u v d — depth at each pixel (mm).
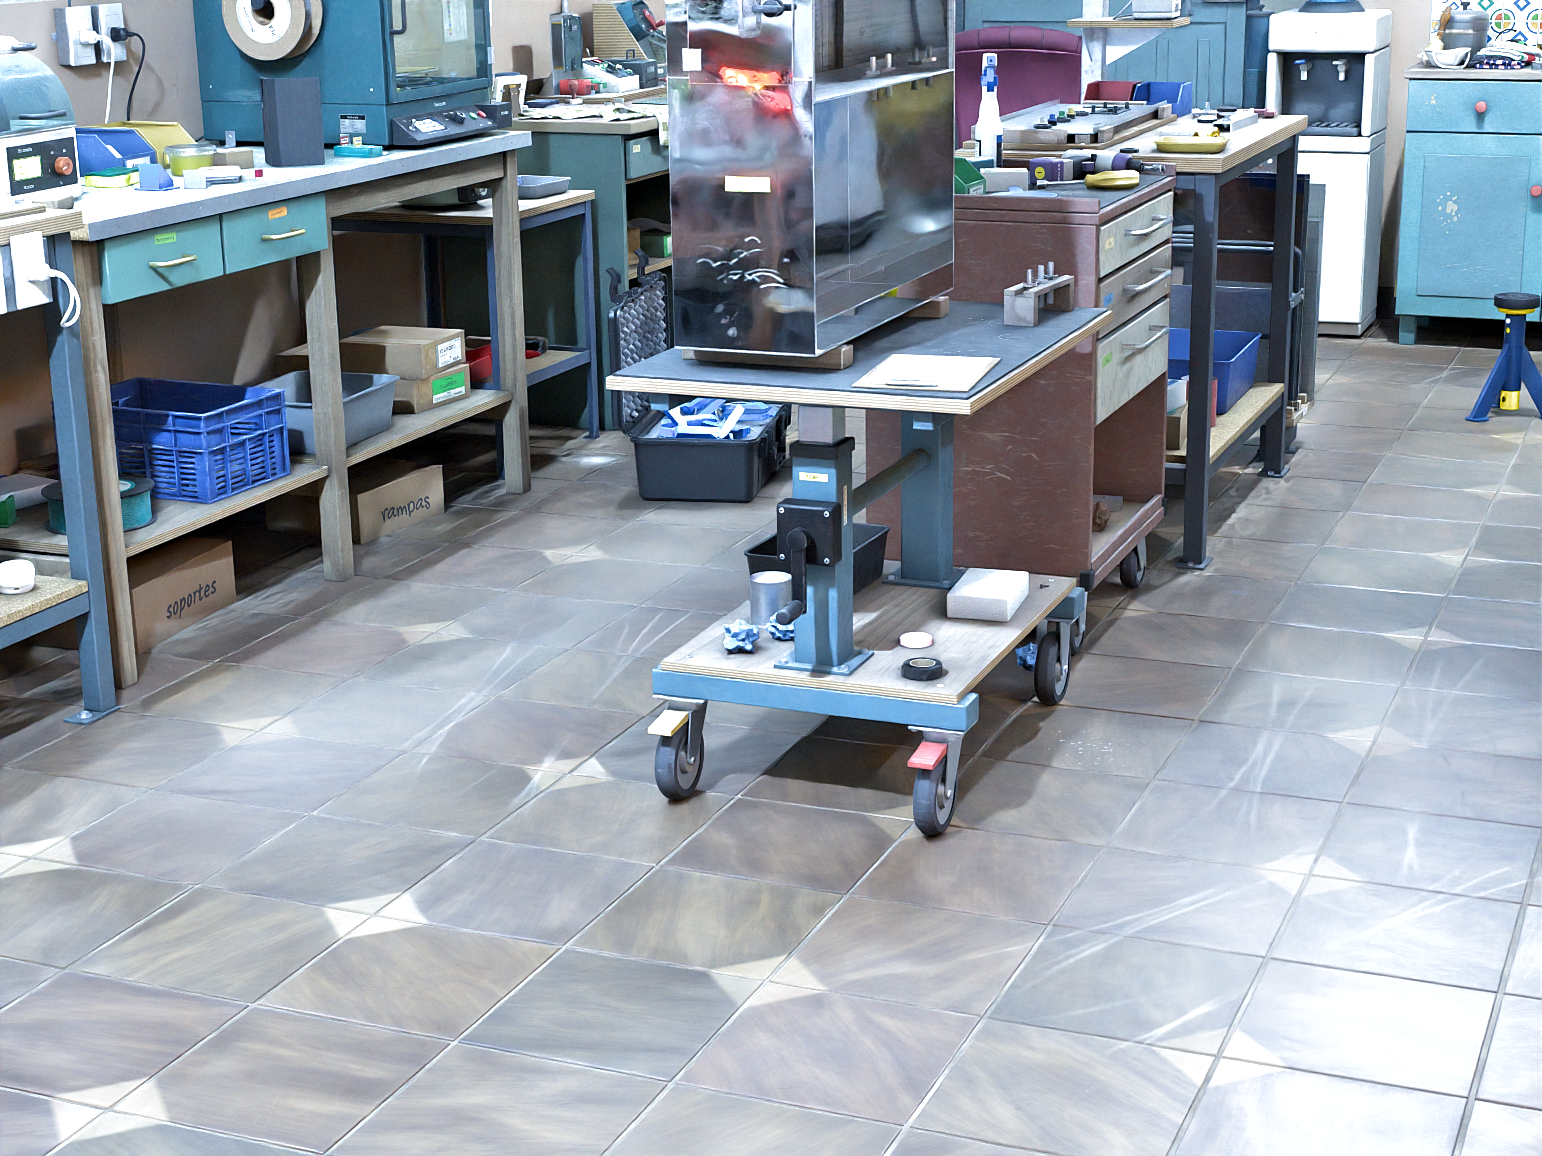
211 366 5354
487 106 5246
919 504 3958
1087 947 3129
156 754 3890
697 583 4791
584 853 3463
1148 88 5495
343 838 3532
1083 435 4137
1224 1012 2944
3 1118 2739
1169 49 7572
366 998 3020
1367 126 6980
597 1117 2718
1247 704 4037
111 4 4859
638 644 4412
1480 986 3001
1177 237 5799
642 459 5402
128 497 4308
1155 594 4665
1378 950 3106
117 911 3292
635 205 7140
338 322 5720
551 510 5372
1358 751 3811
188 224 4229
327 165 4726
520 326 5433
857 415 6277
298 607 4677
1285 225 5413
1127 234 4193
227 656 4391
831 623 3545
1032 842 3474
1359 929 3169
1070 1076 2793
